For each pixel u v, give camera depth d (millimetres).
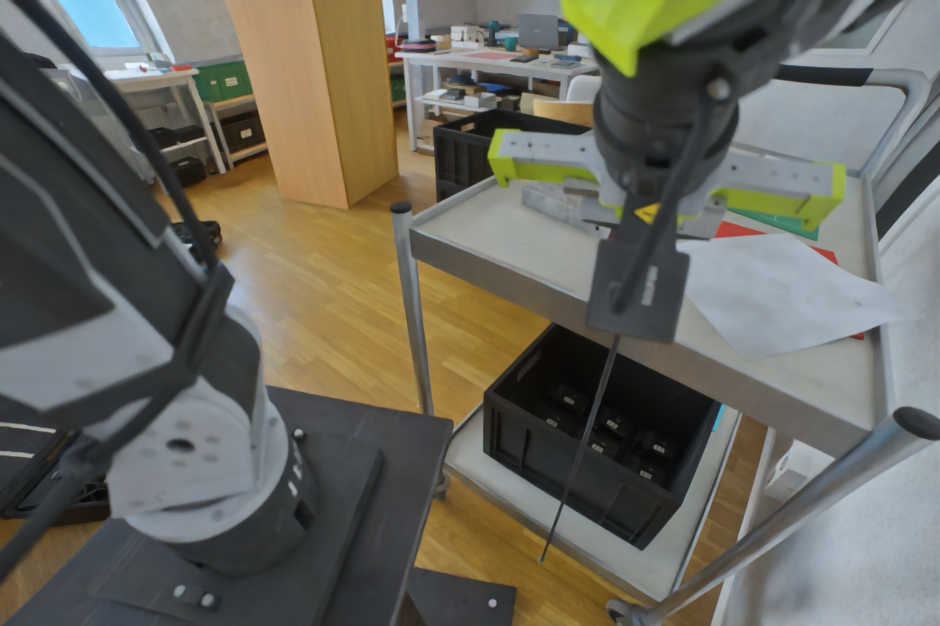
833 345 402
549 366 1036
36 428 1085
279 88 2012
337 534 246
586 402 1001
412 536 262
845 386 359
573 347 991
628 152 171
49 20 116
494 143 234
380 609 227
